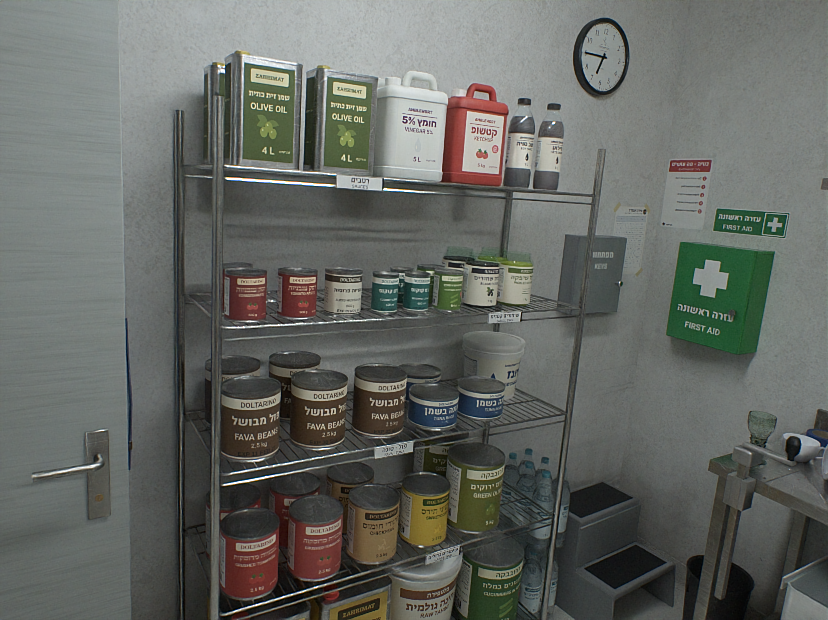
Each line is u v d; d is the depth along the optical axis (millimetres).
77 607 1394
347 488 1879
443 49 2028
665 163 2713
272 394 1522
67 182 1217
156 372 1758
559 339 2590
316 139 1485
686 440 2686
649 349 2831
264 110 1398
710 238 2551
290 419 1651
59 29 1160
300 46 1784
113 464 1375
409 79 1633
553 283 2505
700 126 2569
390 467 2263
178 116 1628
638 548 2637
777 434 2350
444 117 1646
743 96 2409
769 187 2338
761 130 2354
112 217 1274
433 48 2008
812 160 2204
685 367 2675
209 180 1727
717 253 2387
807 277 2235
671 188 2697
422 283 1672
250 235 1819
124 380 1352
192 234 1733
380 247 2055
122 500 1402
